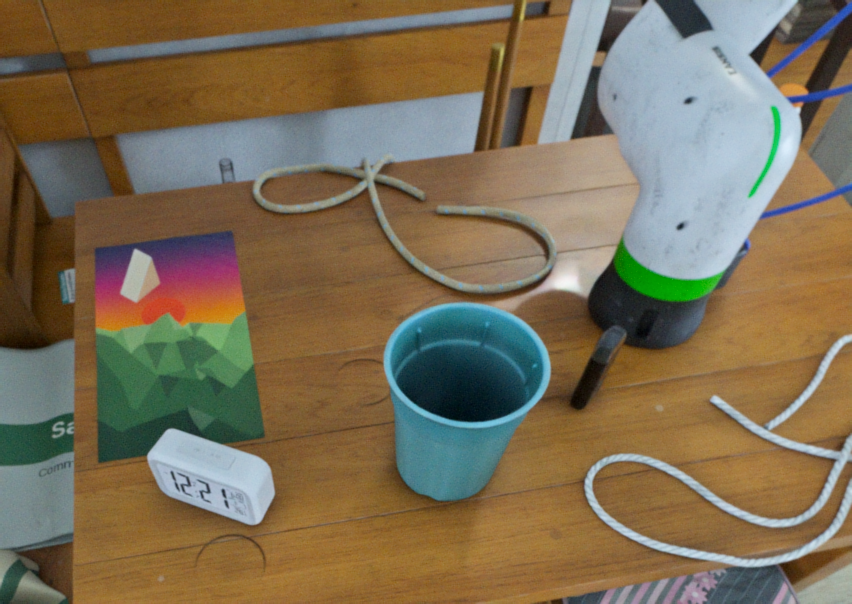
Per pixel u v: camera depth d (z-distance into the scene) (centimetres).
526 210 90.2
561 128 142.1
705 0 62.5
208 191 92.7
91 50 114.2
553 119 140.0
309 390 76.0
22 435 107.5
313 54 117.3
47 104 116.1
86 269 85.6
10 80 111.8
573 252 86.2
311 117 131.3
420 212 90.2
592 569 65.1
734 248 67.4
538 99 132.6
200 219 89.9
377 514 68.3
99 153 126.2
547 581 64.6
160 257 86.3
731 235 65.1
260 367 77.6
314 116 131.2
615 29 128.9
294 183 93.3
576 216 89.5
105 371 77.4
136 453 72.0
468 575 65.0
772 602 91.6
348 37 116.7
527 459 71.3
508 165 94.8
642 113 65.3
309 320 81.1
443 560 65.7
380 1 111.5
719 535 66.7
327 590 64.4
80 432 73.5
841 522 66.4
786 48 247.0
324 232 88.5
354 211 90.4
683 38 63.6
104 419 74.2
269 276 84.7
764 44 163.9
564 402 74.8
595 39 127.0
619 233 87.9
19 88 113.1
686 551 65.1
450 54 121.3
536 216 89.6
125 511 68.7
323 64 118.9
